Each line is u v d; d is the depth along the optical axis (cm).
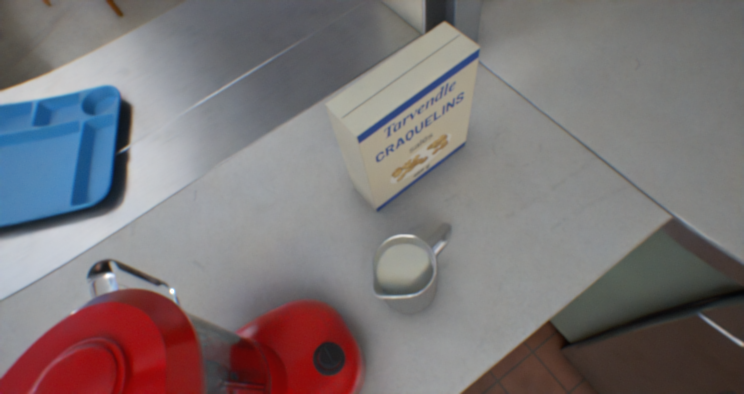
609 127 61.3
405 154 52.8
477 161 61.9
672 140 59.0
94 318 25.1
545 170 59.7
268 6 84.6
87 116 74.9
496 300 52.7
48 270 64.1
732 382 68.6
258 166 67.2
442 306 53.3
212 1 88.0
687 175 56.4
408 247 49.8
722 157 56.9
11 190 71.8
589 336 112.1
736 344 62.0
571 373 128.6
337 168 64.9
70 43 236.4
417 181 61.9
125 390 22.9
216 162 68.8
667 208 54.9
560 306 51.3
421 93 44.8
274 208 63.3
